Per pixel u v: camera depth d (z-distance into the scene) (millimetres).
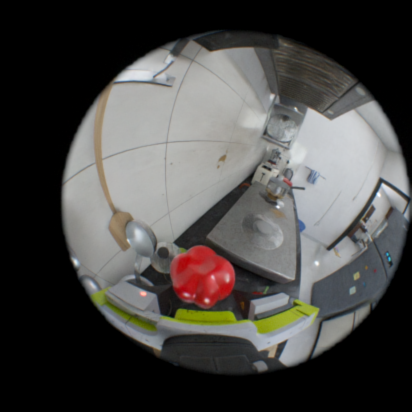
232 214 457
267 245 372
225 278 107
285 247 386
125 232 123
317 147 1184
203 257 126
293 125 629
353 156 893
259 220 478
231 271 119
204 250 136
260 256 328
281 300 66
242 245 346
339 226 1500
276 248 372
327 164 1220
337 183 1251
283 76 213
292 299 275
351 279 444
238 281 320
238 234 380
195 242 400
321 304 584
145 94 57
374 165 645
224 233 366
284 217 560
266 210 561
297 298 278
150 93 63
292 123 623
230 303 244
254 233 404
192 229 444
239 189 867
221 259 130
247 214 486
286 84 276
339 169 1140
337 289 543
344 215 1371
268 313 55
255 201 599
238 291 106
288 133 682
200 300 80
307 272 1231
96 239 65
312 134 1124
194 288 87
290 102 619
